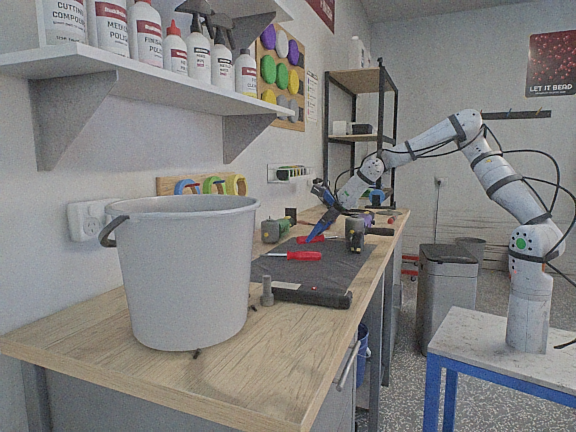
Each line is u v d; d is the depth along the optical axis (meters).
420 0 3.431
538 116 3.542
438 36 3.787
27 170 0.718
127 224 0.573
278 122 1.803
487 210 3.839
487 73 3.668
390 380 1.988
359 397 1.668
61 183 0.785
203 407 0.501
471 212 3.899
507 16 3.540
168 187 1.075
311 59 2.244
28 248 0.728
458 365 0.929
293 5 1.932
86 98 0.675
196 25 0.981
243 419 0.477
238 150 1.360
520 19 3.505
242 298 0.667
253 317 0.742
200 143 1.238
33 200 0.732
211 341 0.625
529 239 0.899
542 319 0.918
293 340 0.650
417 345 2.355
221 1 1.154
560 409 1.759
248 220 0.643
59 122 0.710
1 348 0.667
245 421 0.476
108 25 0.692
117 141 0.916
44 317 0.766
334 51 2.713
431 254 2.221
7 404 0.707
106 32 0.692
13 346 0.652
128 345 0.633
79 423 0.672
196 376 0.544
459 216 3.949
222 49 1.078
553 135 3.533
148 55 0.789
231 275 0.625
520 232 0.923
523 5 3.481
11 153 0.689
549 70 3.474
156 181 1.048
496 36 3.597
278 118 1.791
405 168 4.091
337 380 0.643
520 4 3.489
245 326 0.703
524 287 0.923
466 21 3.675
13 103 0.688
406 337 2.459
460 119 1.122
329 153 2.735
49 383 0.690
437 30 3.783
